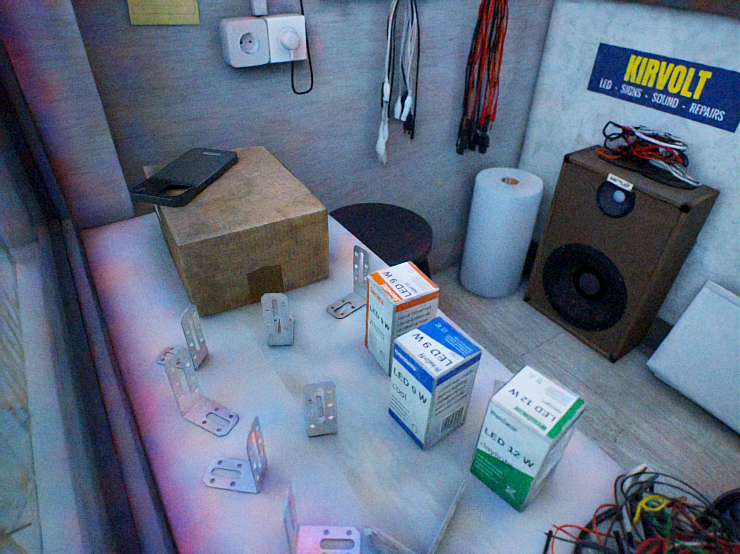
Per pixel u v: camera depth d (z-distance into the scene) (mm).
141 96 913
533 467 380
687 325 1259
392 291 495
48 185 685
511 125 1561
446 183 1534
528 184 1475
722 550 323
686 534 333
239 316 627
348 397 524
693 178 1207
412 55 1206
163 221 639
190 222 586
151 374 543
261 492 434
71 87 678
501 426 388
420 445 469
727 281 1216
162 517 393
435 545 378
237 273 608
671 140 1156
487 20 1217
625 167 1233
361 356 574
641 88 1243
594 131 1398
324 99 1135
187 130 996
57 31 635
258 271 621
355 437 483
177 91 944
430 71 1264
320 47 1061
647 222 1190
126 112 913
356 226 1155
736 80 1059
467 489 440
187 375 482
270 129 1099
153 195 615
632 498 421
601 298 1421
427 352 426
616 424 1238
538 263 1539
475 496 435
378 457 465
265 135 1100
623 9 1216
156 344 582
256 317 626
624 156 1259
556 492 439
